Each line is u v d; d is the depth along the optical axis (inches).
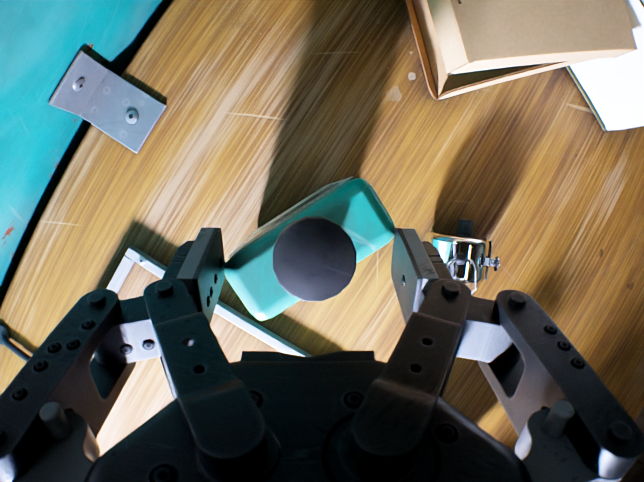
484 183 11.98
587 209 12.38
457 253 10.23
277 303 5.97
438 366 3.23
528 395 3.69
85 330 3.73
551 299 12.51
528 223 12.22
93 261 11.18
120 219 11.16
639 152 12.42
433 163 11.80
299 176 11.50
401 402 2.79
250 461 2.45
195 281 4.72
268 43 11.11
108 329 4.00
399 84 11.53
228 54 11.04
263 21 11.04
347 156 11.57
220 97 11.13
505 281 12.30
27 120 8.72
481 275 10.52
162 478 2.47
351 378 3.42
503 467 2.61
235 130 11.24
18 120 8.38
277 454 2.70
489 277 12.24
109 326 4.02
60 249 11.06
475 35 7.17
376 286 11.95
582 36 7.73
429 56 11.41
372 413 2.70
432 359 3.31
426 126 11.69
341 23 11.24
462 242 10.26
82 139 10.90
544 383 3.44
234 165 11.32
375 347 12.10
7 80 7.27
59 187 10.91
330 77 11.34
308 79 11.30
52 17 7.42
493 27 7.24
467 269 10.30
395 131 11.63
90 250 11.14
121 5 9.49
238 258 5.92
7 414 2.72
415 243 5.59
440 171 11.84
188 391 2.93
